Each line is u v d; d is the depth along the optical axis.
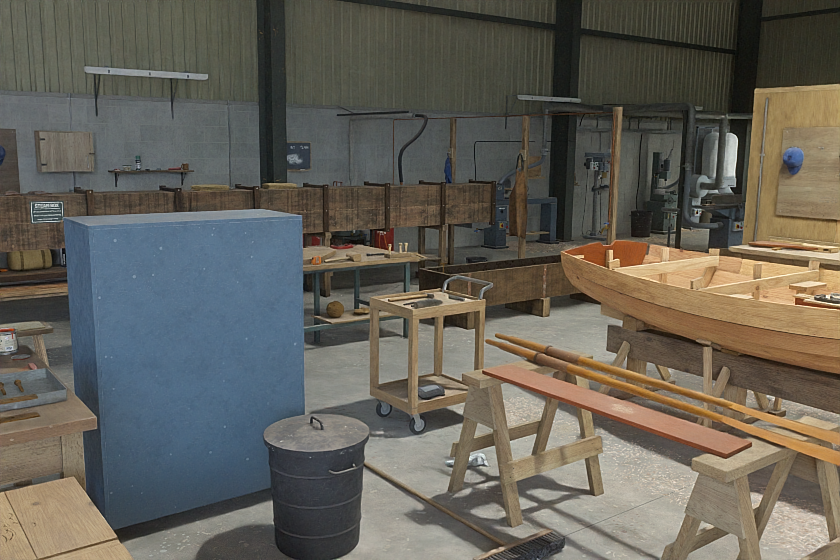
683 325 4.741
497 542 3.561
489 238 14.098
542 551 3.469
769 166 7.874
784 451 2.941
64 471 2.719
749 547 2.764
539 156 15.104
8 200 7.273
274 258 3.813
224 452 3.803
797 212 7.668
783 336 4.175
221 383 3.742
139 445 3.547
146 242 3.436
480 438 4.138
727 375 5.058
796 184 7.651
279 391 3.935
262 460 3.934
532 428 4.378
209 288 3.638
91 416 2.719
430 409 4.943
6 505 2.416
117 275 3.382
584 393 3.496
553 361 3.930
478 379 3.758
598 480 4.139
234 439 3.825
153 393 3.551
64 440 2.704
